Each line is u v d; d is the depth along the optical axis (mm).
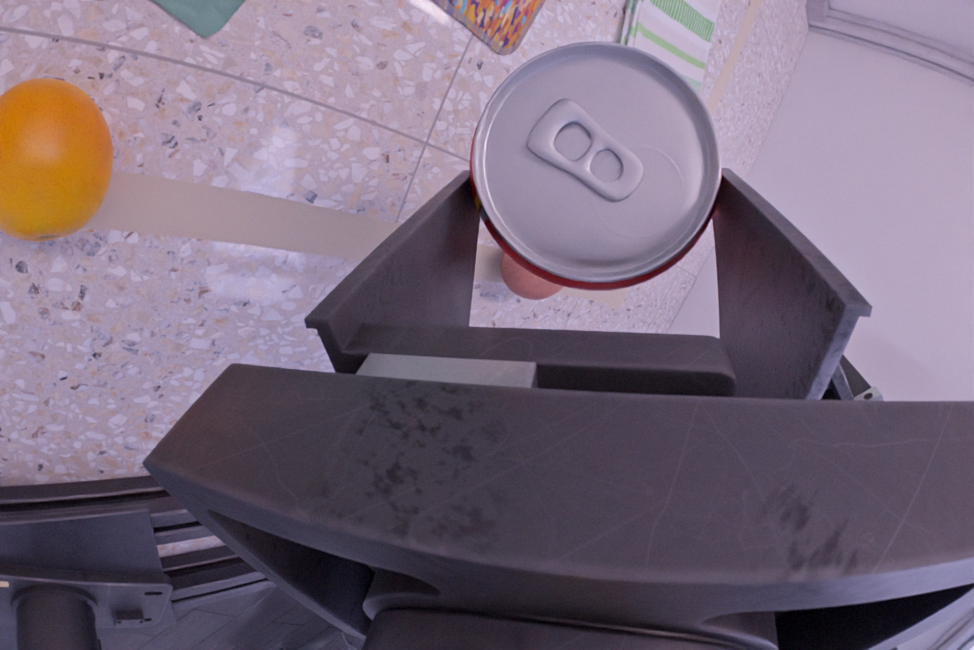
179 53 134
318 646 2370
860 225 522
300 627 2039
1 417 141
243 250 213
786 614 56
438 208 86
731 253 86
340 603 66
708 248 701
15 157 75
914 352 463
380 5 180
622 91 86
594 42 81
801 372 52
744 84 476
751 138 585
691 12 314
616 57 84
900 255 477
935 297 437
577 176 92
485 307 385
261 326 247
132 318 184
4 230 87
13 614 129
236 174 188
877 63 455
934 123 404
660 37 311
